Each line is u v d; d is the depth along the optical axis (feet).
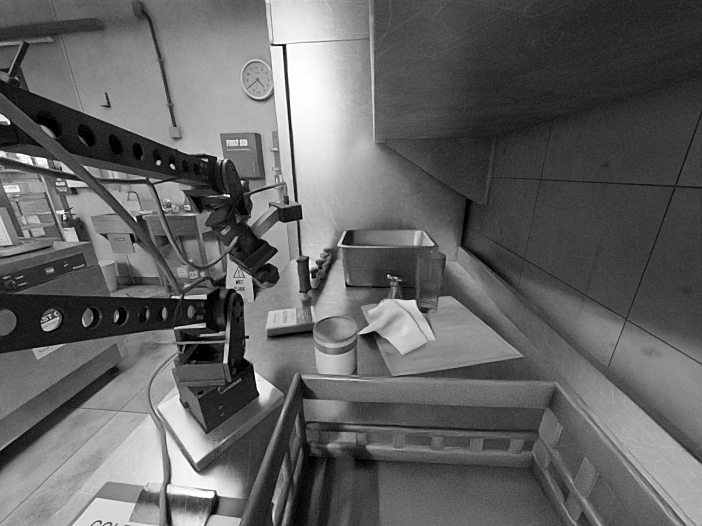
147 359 6.013
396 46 0.759
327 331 1.564
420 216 3.614
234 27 7.186
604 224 1.454
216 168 1.335
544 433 0.990
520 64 0.897
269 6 2.973
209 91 7.770
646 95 1.223
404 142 2.908
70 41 7.624
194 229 7.976
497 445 1.217
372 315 2.211
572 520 0.843
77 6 7.313
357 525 0.905
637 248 1.266
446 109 1.550
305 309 2.300
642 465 1.111
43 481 3.578
